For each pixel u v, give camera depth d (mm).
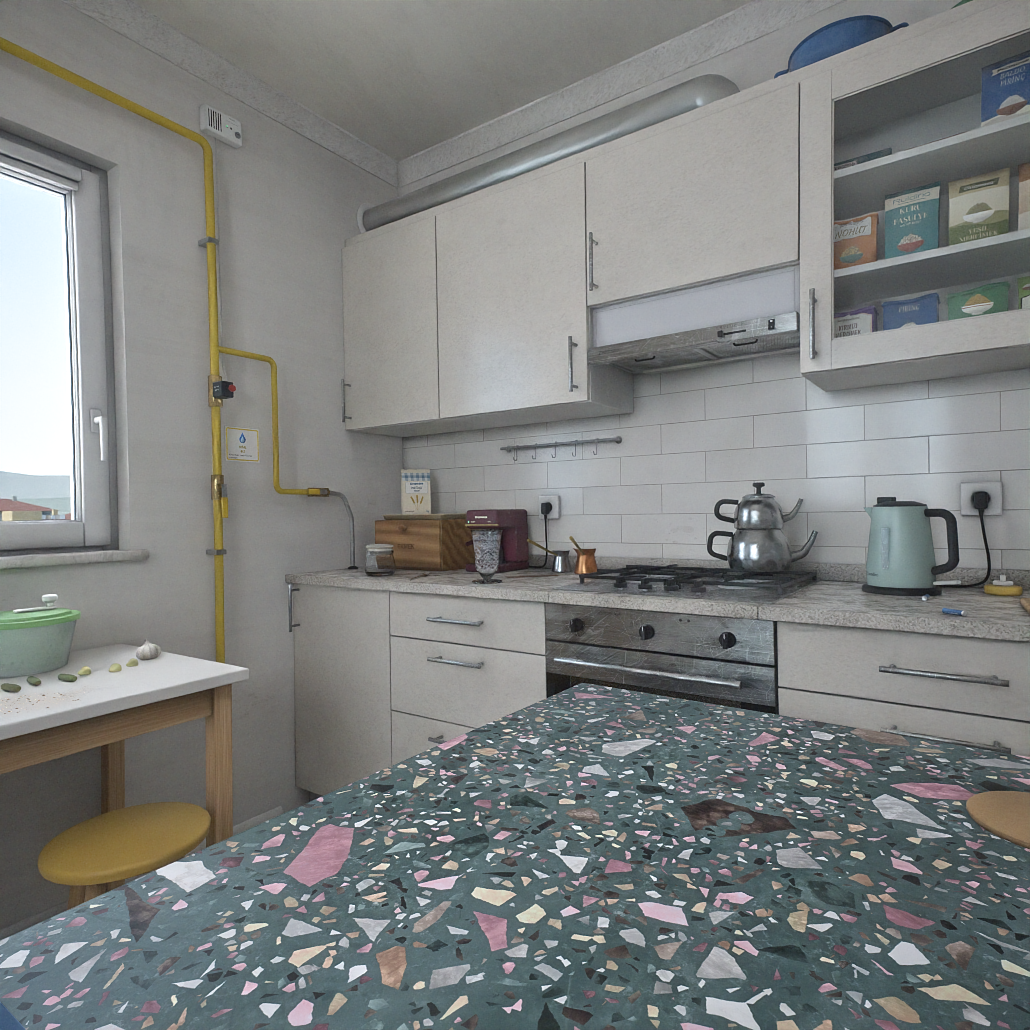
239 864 804
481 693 1957
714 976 602
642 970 609
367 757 2239
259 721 2348
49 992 603
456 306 2326
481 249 2260
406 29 2086
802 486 1989
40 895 1820
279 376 2426
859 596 1608
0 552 1801
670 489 2224
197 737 2166
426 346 2409
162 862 1326
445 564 2461
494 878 761
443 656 2040
